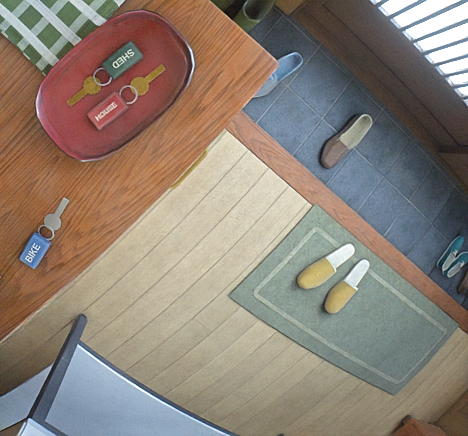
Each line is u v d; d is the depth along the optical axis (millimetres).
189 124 520
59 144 486
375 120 1565
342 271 1301
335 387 1164
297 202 1374
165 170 507
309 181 1391
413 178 1504
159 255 1328
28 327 1239
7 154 507
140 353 1227
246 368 1209
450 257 1390
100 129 500
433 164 1519
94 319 1260
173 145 514
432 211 1466
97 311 1269
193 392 1179
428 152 1529
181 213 1365
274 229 1351
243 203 1374
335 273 1300
